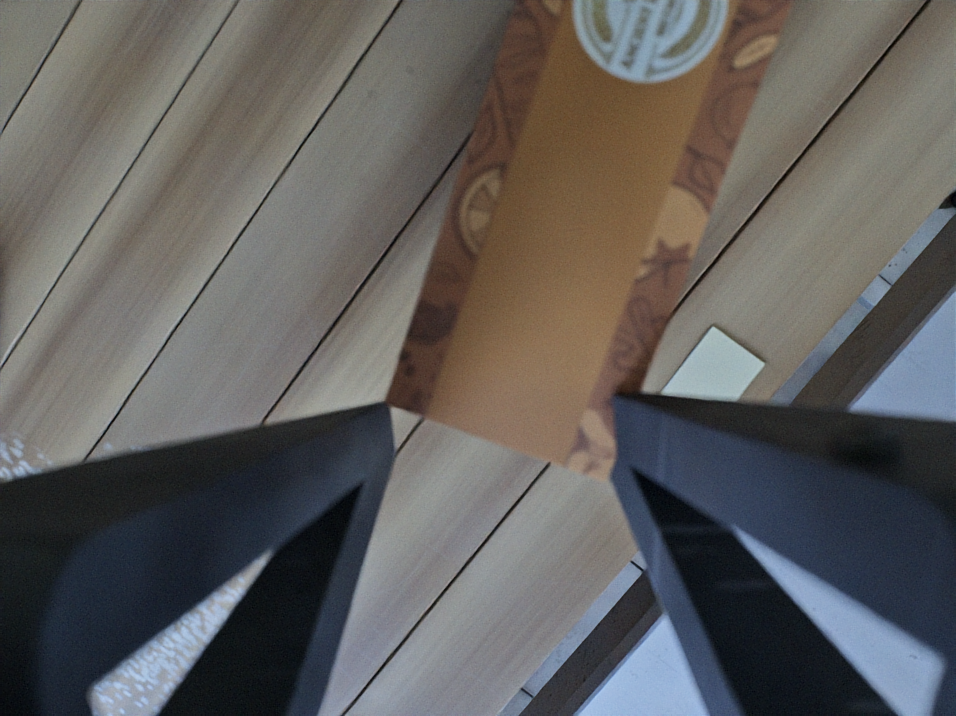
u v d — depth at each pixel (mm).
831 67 210
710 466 66
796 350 221
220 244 232
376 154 224
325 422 86
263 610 79
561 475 232
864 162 212
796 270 218
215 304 234
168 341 238
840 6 207
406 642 244
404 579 241
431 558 240
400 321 230
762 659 69
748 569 79
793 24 209
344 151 225
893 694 298
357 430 93
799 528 51
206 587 52
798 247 217
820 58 209
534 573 237
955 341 278
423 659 245
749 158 215
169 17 224
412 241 226
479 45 217
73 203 234
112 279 236
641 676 306
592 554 235
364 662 247
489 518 236
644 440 86
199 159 229
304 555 85
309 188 227
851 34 208
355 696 249
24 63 229
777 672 68
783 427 61
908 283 315
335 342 233
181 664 253
